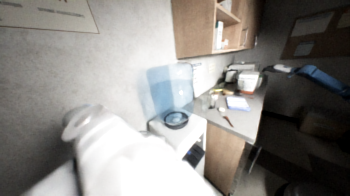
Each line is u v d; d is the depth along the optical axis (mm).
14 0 257
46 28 301
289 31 1326
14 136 305
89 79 405
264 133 1500
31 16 279
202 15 481
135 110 595
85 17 355
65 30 329
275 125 1623
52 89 339
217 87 1354
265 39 1534
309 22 1194
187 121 570
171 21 636
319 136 1317
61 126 376
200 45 548
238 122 648
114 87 480
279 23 1375
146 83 607
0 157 296
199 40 542
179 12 572
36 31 291
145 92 617
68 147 406
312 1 1137
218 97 1048
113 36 430
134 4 460
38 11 285
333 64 1183
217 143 737
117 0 411
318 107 1363
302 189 707
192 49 598
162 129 557
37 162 353
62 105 365
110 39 425
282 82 1567
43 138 350
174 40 683
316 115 1257
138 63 540
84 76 391
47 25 302
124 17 443
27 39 283
